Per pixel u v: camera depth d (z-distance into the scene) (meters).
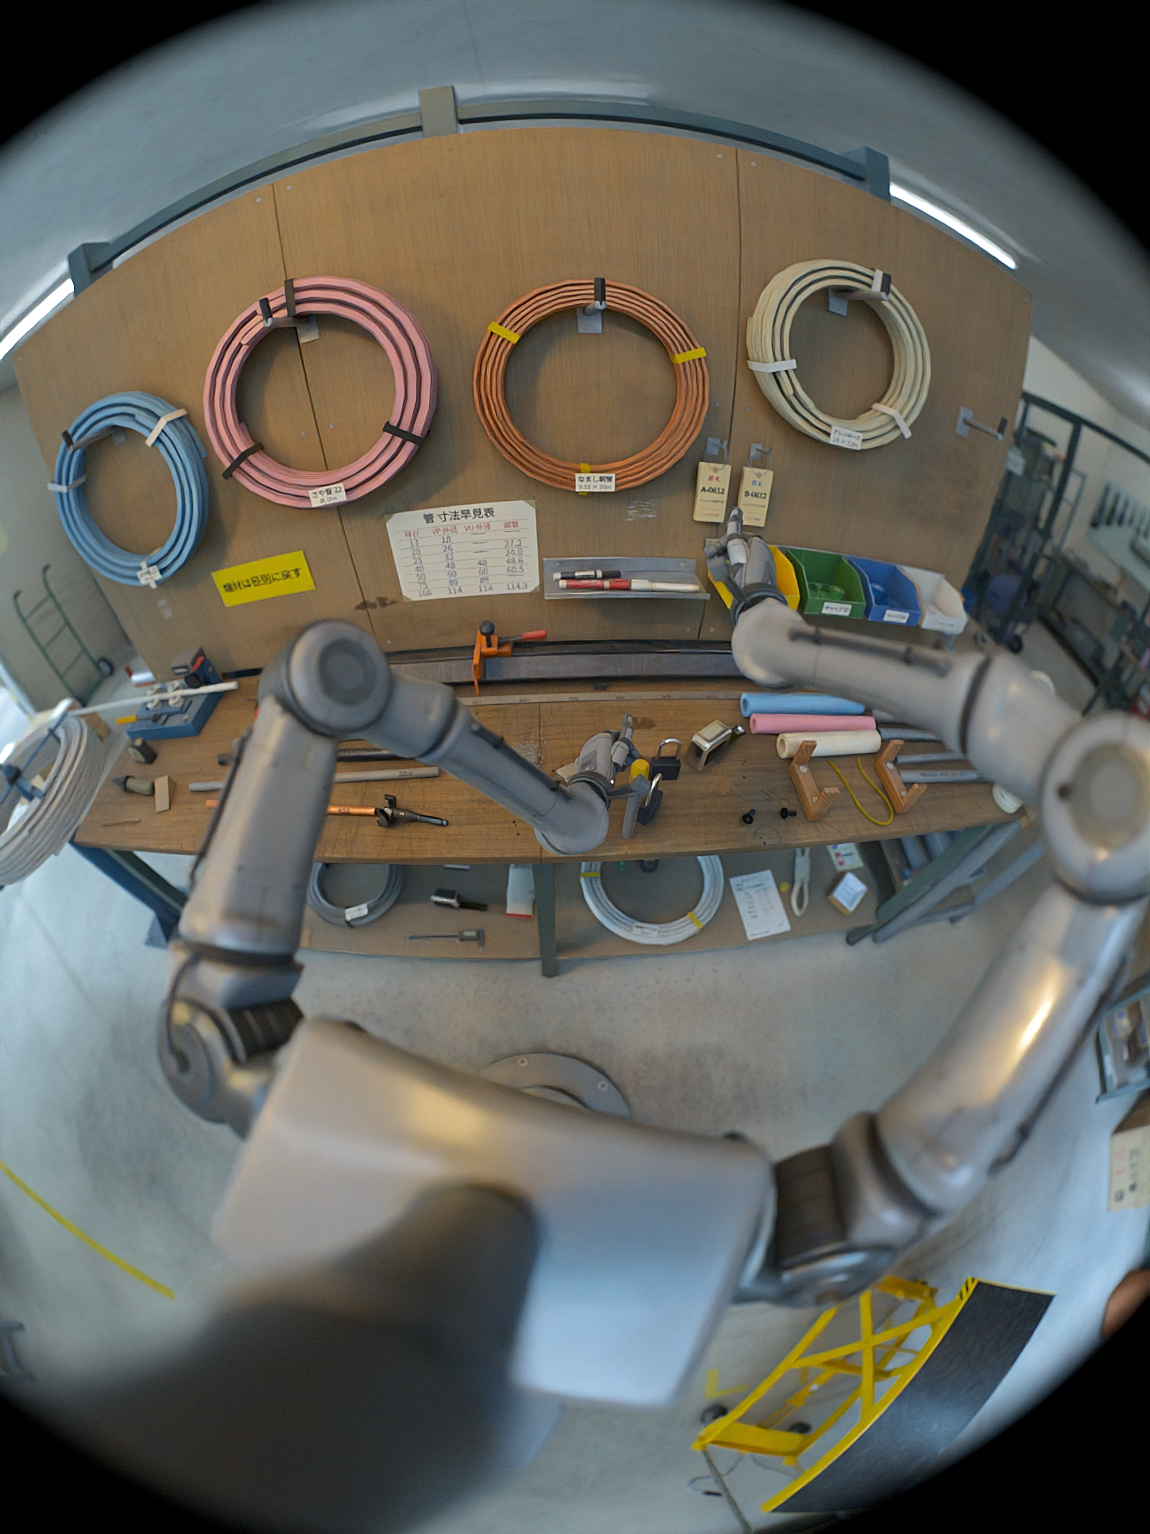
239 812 0.280
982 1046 0.126
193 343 0.483
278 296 0.426
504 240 0.421
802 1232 0.140
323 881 1.456
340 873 1.474
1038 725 0.150
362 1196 0.152
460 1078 0.197
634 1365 0.086
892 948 1.319
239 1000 0.244
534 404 0.665
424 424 0.636
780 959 1.375
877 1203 0.117
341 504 0.750
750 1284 0.122
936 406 0.510
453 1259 0.072
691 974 1.386
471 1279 0.065
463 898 1.399
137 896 1.359
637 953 1.250
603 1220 0.143
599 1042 1.277
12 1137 0.780
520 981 1.423
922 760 0.789
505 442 0.688
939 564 0.796
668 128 0.538
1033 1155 0.596
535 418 0.686
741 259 0.402
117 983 1.380
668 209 0.349
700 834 0.747
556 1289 0.120
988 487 0.601
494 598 0.989
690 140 0.218
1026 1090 0.094
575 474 0.735
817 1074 1.104
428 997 1.400
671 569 0.913
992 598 2.341
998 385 0.403
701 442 0.697
